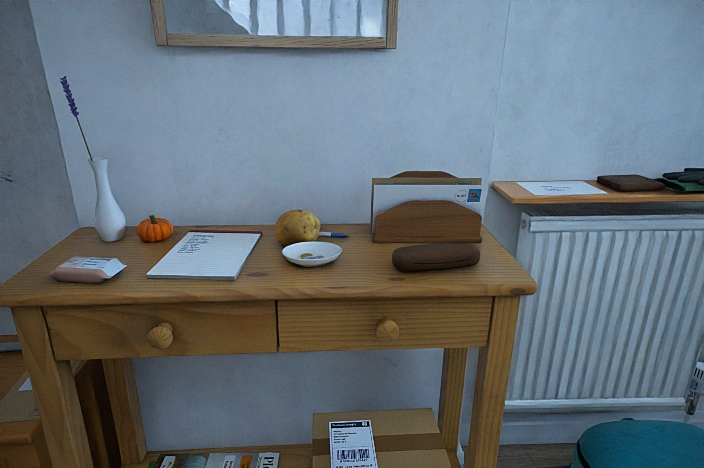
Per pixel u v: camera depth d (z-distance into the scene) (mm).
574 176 1240
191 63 960
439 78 998
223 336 827
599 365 1356
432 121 1029
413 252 827
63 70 953
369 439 1121
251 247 920
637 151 1226
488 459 961
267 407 1275
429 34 966
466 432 1508
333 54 969
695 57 1152
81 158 1015
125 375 1113
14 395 1064
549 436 1532
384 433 1139
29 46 1061
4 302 755
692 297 1291
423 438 1125
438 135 1040
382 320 829
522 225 1212
